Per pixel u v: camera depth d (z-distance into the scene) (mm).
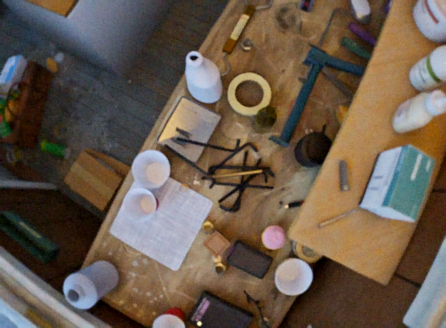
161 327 806
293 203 882
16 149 1810
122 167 1683
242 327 836
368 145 523
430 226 470
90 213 1771
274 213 893
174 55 1867
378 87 532
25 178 1812
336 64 891
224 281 879
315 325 684
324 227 514
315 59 882
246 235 889
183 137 910
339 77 922
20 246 913
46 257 916
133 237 891
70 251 1132
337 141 525
